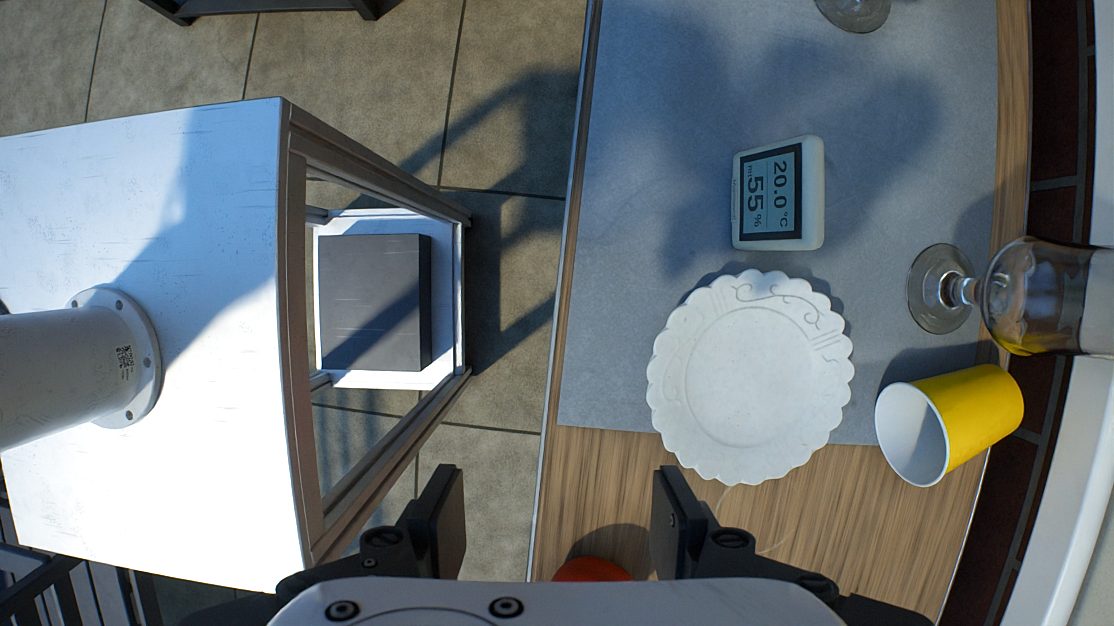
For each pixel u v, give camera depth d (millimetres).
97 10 1192
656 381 336
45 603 915
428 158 1267
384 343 1057
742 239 330
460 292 1162
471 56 1244
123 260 364
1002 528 377
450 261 1144
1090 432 263
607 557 374
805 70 341
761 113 343
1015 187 354
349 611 73
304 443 414
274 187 362
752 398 351
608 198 347
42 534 386
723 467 344
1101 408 257
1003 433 309
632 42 337
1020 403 308
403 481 1343
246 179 361
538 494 369
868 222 352
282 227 374
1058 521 275
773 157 298
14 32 1184
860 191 350
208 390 375
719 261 352
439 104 1255
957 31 339
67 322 304
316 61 1234
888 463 372
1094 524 258
